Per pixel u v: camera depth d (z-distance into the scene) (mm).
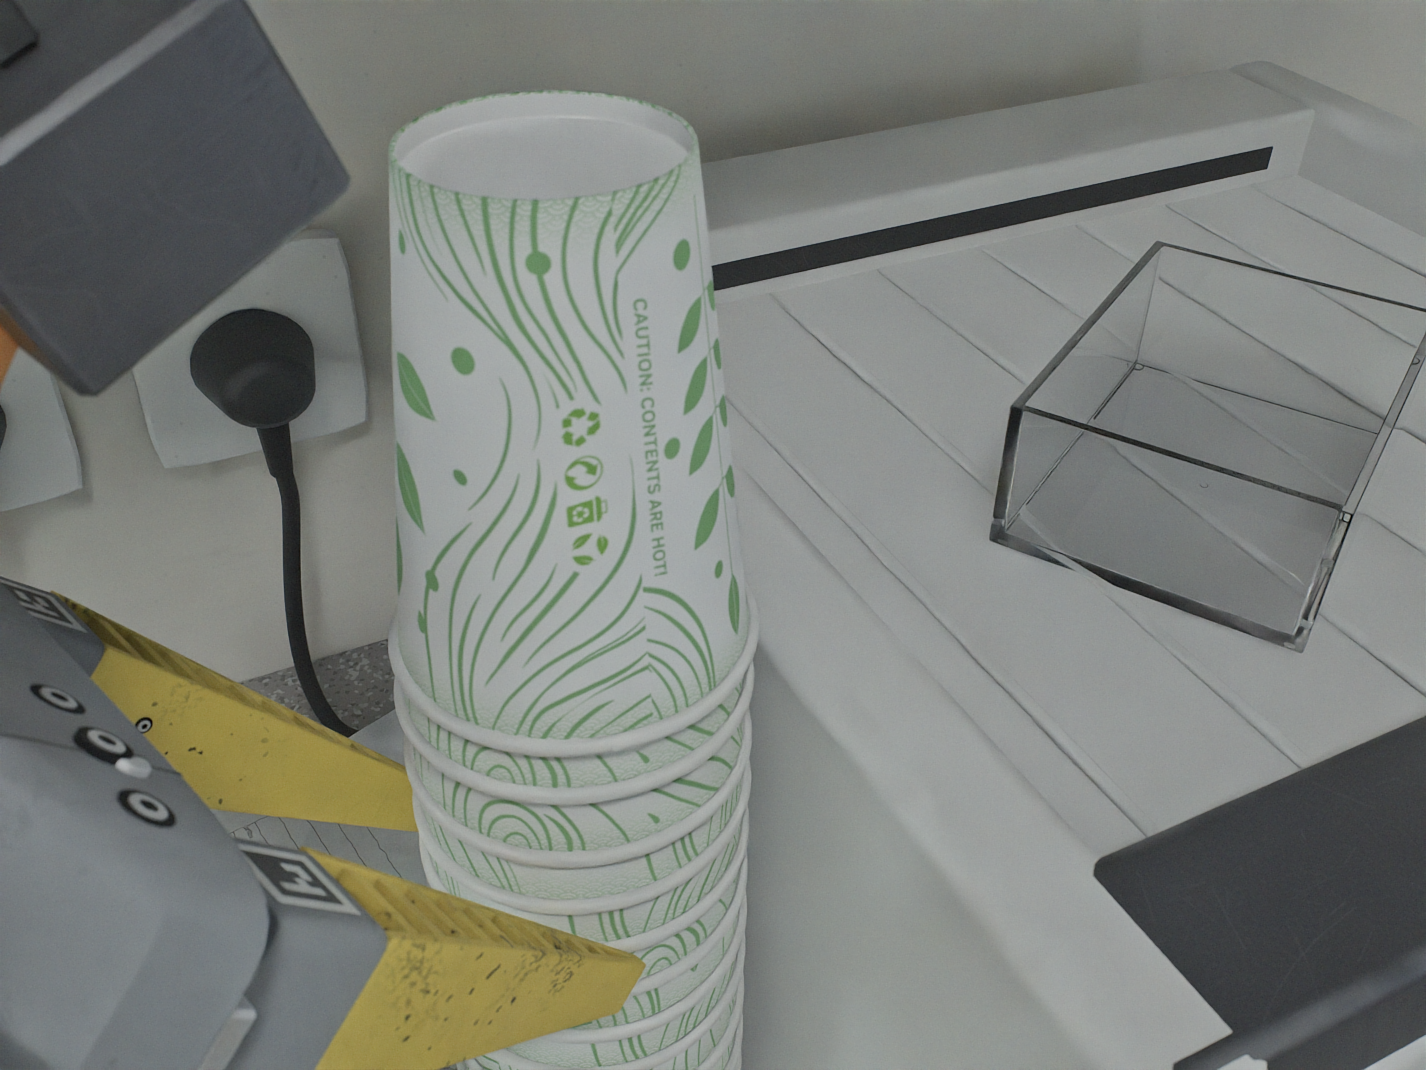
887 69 616
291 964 201
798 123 610
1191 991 247
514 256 227
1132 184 570
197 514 578
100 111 165
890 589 382
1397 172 569
